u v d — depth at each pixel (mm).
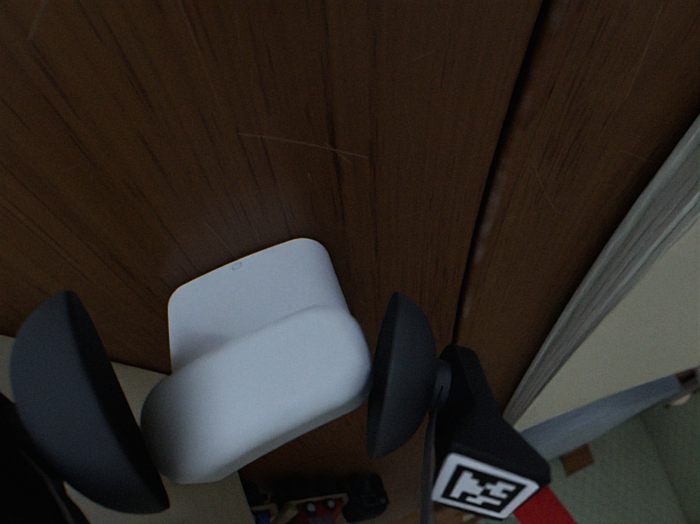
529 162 57
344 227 54
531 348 200
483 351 172
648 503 3230
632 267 106
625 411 509
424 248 76
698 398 2541
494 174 60
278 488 181
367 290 81
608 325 151
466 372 58
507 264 104
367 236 61
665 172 65
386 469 300
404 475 366
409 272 84
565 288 140
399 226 63
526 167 59
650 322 171
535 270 115
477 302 121
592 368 225
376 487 279
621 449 3176
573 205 81
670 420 2970
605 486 3039
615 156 61
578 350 172
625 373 295
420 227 67
